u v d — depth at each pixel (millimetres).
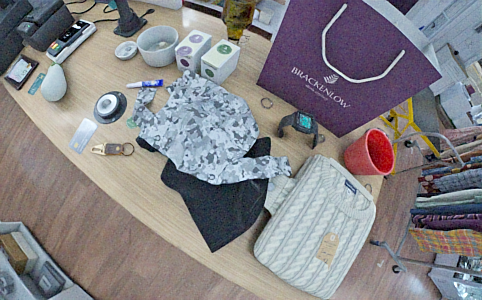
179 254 1220
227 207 367
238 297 1153
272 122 410
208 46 397
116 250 1225
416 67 135
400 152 1334
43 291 982
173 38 430
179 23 477
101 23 494
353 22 162
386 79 194
